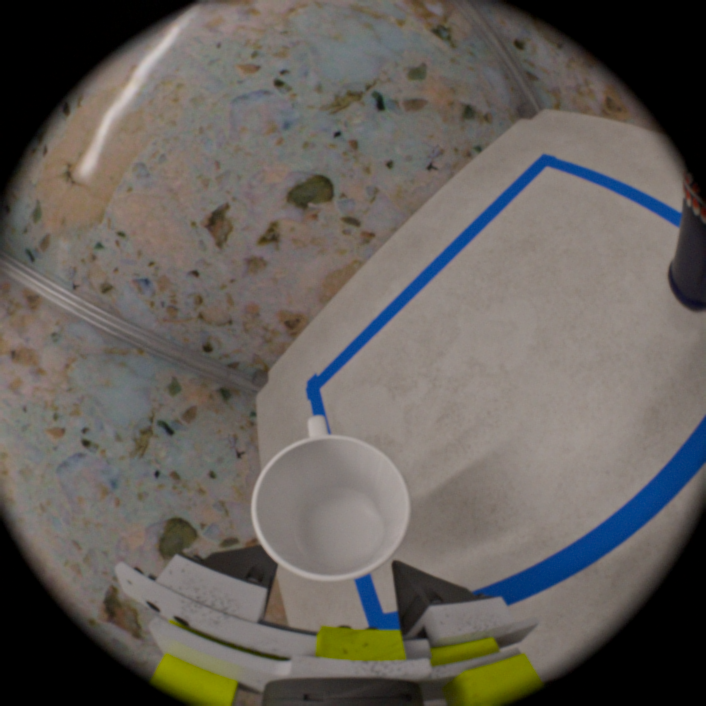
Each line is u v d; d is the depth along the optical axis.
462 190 0.479
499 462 0.263
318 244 0.572
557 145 0.313
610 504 0.146
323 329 0.650
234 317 0.636
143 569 0.251
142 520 0.319
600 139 0.231
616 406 0.181
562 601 0.125
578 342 0.238
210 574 0.073
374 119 0.399
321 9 0.187
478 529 0.242
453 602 0.083
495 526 0.230
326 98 0.349
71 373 0.358
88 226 0.343
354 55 0.284
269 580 0.086
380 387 0.447
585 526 0.156
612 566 0.108
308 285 0.636
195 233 0.468
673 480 0.096
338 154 0.441
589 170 0.254
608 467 0.165
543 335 0.276
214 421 0.616
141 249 0.440
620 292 0.204
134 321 0.543
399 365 0.435
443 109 0.394
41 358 0.298
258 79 0.286
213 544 0.391
